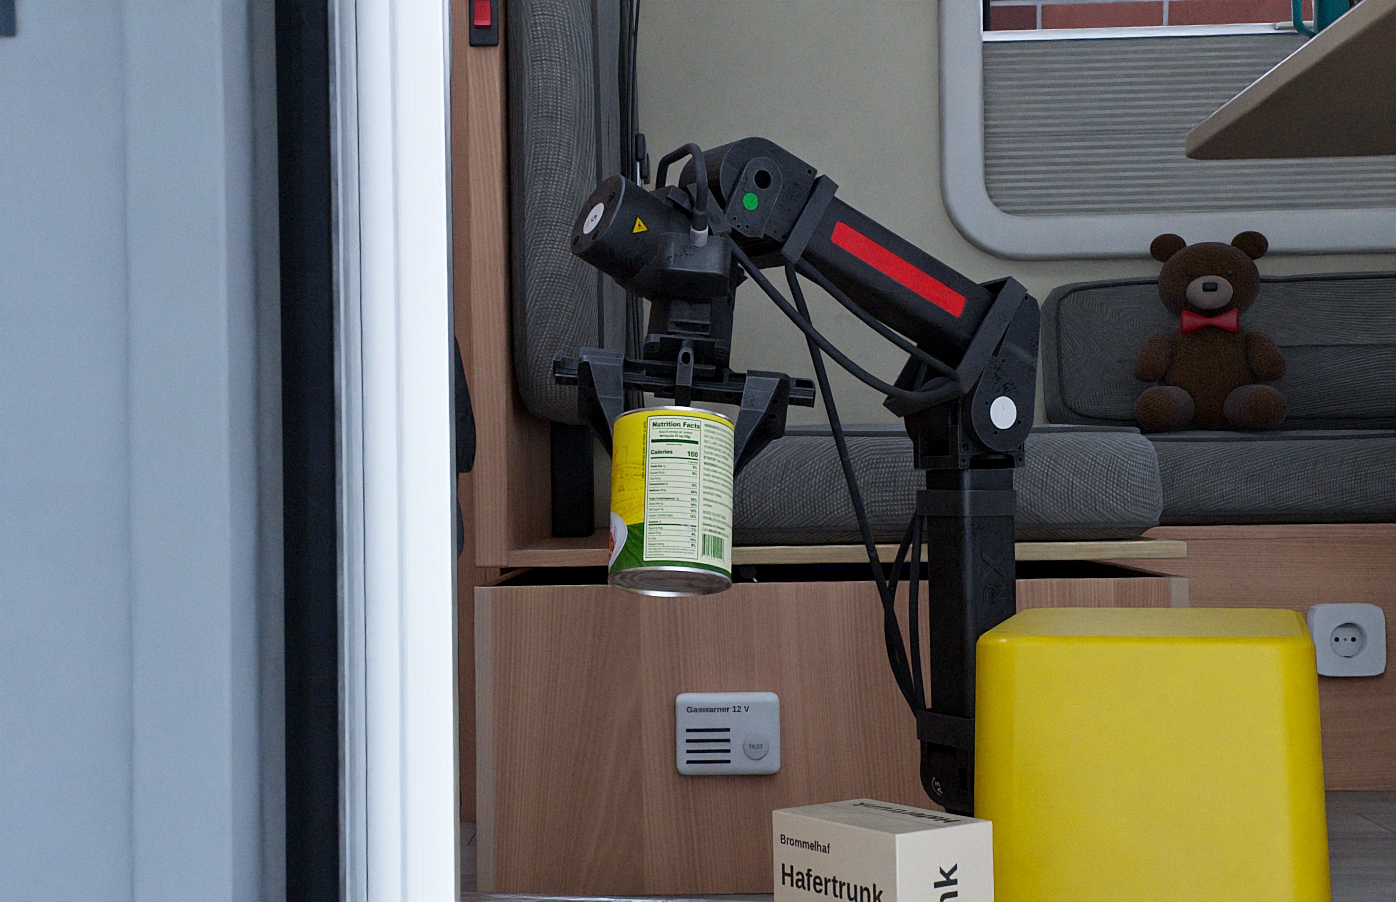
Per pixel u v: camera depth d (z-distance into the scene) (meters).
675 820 1.784
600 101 1.828
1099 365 2.681
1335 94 1.950
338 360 0.544
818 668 1.784
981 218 2.757
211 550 0.517
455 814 0.577
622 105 2.342
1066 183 2.789
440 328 0.577
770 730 1.760
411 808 0.575
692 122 2.793
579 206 1.813
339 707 0.538
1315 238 2.749
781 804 1.783
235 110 0.529
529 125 1.813
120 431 0.522
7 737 0.521
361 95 0.573
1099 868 1.096
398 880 0.569
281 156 0.538
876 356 2.783
